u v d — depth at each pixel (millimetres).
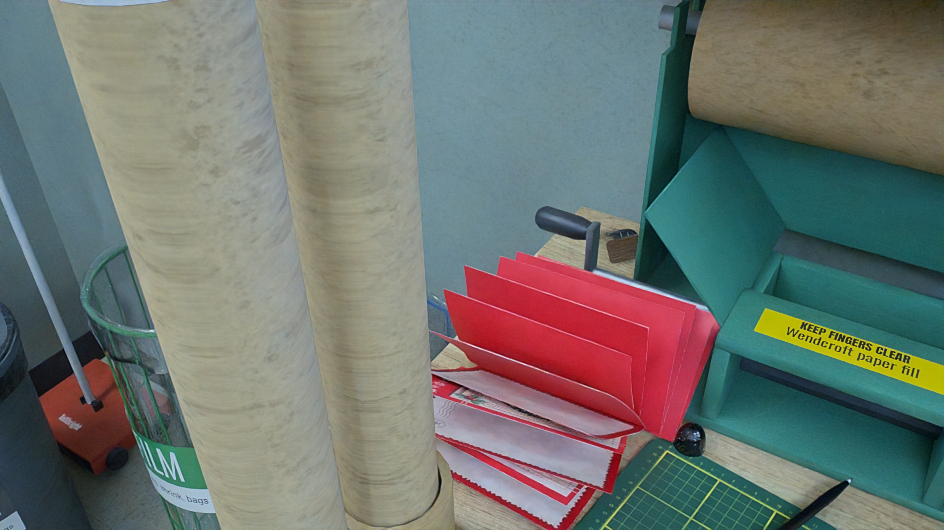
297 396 378
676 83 756
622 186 1001
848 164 753
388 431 486
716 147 777
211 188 298
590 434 625
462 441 661
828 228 796
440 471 573
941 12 595
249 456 381
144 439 1326
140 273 330
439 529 553
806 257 917
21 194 1824
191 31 266
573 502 670
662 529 644
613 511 659
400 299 435
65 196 1819
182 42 266
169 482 1370
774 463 700
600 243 974
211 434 375
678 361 712
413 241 425
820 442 702
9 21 1566
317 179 383
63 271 1980
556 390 741
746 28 652
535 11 941
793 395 748
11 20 1560
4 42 1617
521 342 710
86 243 1885
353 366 453
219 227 308
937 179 717
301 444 394
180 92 275
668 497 669
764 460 703
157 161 287
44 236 1906
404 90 377
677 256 677
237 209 309
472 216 1167
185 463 1323
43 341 1991
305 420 389
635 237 925
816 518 650
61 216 1883
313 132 368
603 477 653
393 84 367
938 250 749
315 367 391
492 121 1058
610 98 947
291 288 351
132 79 269
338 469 532
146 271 324
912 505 654
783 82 649
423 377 484
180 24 263
